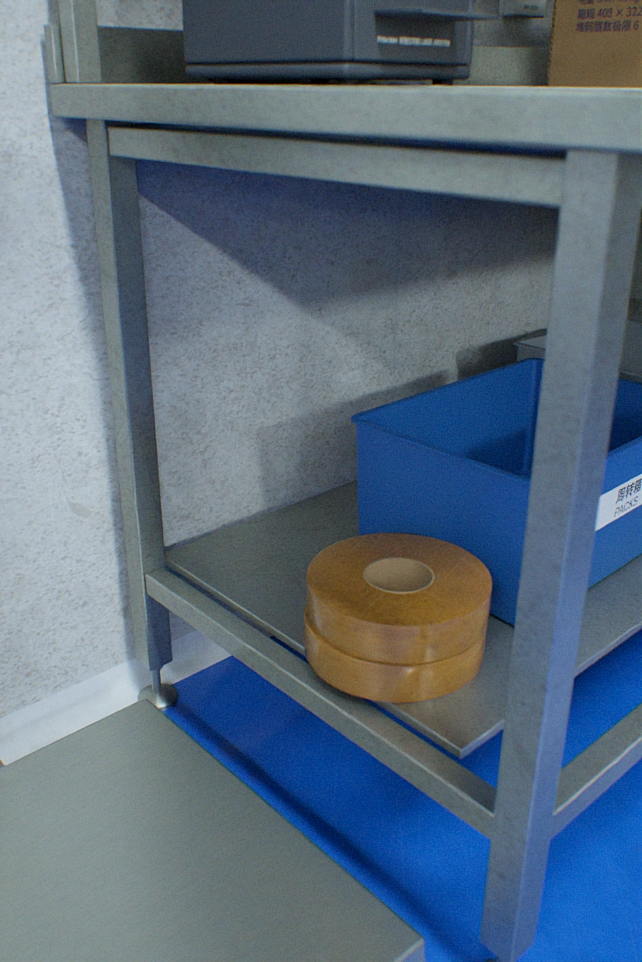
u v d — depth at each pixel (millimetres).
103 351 1161
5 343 1068
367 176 727
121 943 871
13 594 1180
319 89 695
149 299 1184
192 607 1152
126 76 1037
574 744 1259
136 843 987
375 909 910
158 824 1013
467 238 1588
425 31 872
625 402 1351
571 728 1290
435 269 1555
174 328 1225
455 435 1356
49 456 1154
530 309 1787
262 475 1423
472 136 602
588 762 892
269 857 971
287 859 968
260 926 891
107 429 1201
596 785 877
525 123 570
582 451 644
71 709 1299
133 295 1084
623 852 1081
